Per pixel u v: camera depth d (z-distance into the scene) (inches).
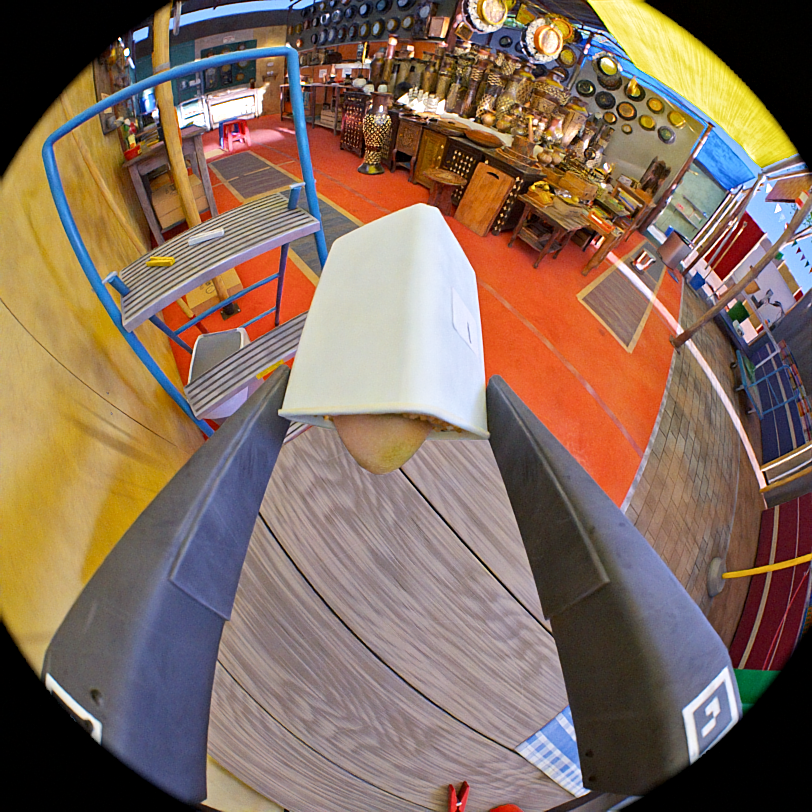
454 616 6.72
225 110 113.48
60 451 6.74
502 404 3.52
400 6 39.37
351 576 6.88
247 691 4.43
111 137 18.92
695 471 49.52
